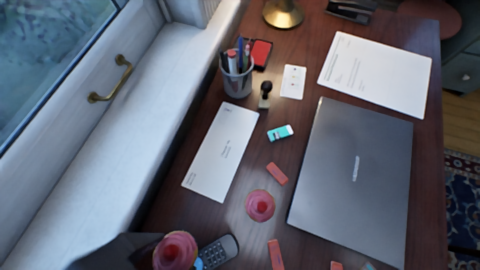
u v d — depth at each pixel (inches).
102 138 13.95
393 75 21.33
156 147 13.59
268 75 21.81
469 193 44.07
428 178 17.22
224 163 18.10
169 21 17.84
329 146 17.46
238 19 27.80
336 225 15.08
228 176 17.64
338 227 15.02
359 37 23.57
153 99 15.07
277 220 16.26
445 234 15.58
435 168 17.53
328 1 26.08
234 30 27.56
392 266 14.07
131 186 12.63
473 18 41.59
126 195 12.43
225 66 17.76
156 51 16.89
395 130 17.87
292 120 19.66
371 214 15.30
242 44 17.34
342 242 14.64
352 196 15.84
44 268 11.04
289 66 22.15
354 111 18.70
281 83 21.36
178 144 21.21
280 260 14.85
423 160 17.83
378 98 20.30
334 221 15.18
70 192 12.59
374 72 21.54
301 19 24.18
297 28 24.38
